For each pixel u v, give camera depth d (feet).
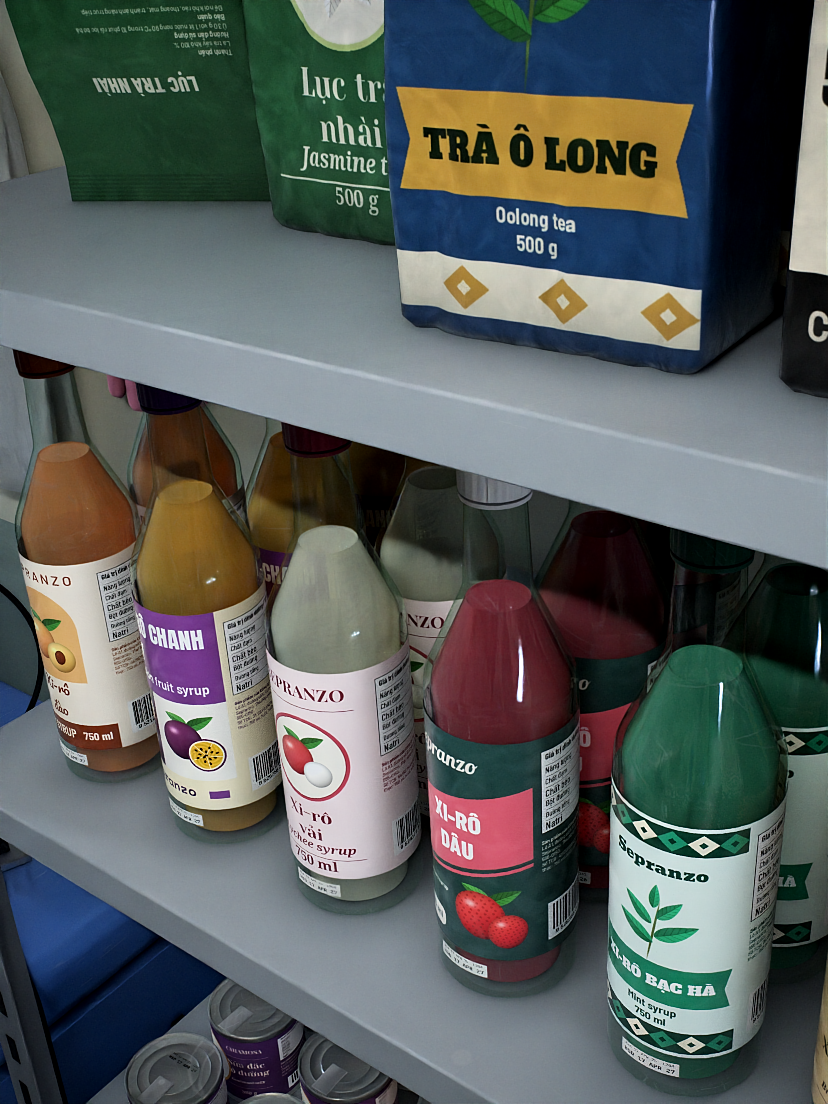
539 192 1.533
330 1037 2.311
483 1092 2.092
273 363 1.696
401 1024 2.220
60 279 2.036
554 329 1.606
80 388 4.533
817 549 1.311
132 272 2.048
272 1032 3.478
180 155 2.397
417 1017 2.232
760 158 1.505
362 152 2.042
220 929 2.440
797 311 1.416
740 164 1.467
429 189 1.622
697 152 1.396
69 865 2.690
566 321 1.588
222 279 1.986
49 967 3.942
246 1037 3.470
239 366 1.739
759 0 1.399
